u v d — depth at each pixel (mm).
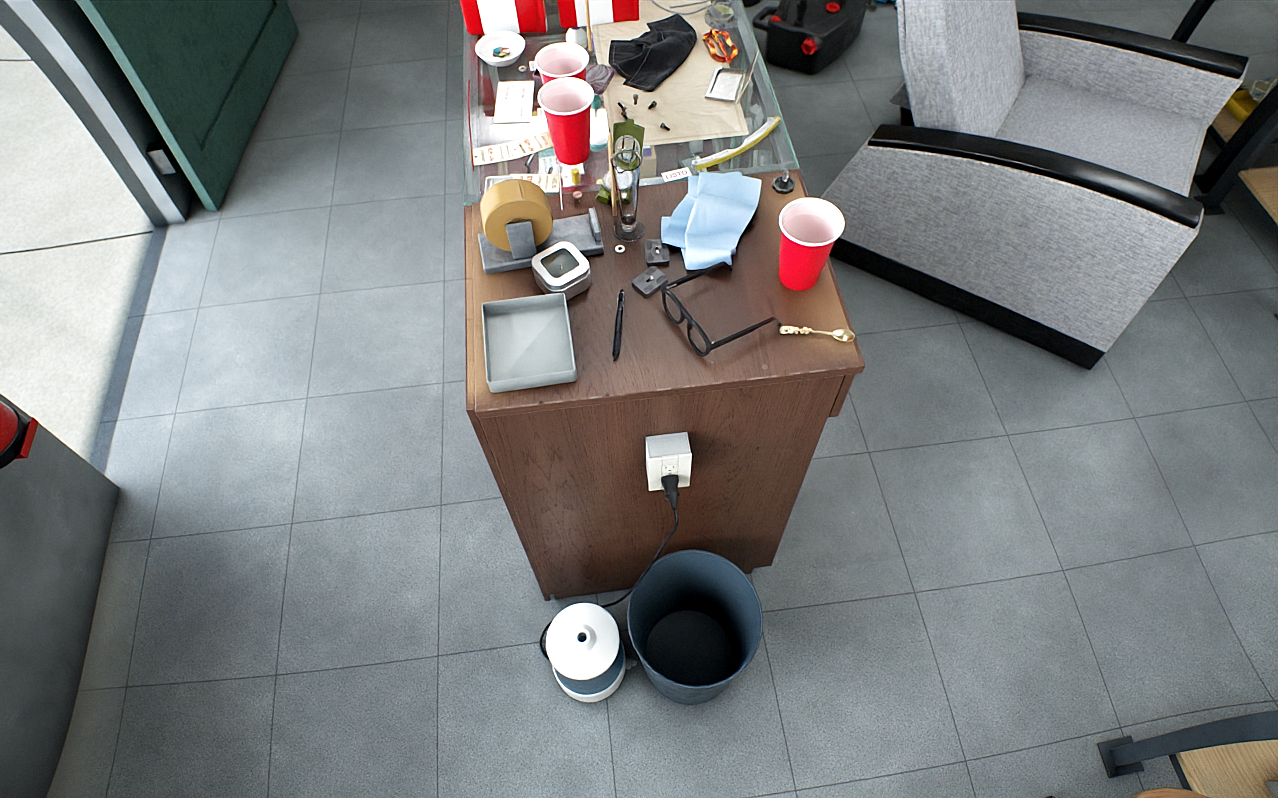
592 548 1618
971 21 1957
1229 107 2583
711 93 1452
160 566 1965
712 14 1561
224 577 1949
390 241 2561
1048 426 2142
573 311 1184
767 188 1318
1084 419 2151
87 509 1928
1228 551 1929
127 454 2145
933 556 1948
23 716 1625
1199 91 2098
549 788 1681
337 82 3024
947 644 1831
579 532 1534
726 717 1754
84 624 1849
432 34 3180
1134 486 2037
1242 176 2421
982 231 2081
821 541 1974
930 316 2354
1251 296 2380
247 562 1971
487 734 1743
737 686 1789
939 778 1673
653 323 1169
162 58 2290
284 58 3089
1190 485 2033
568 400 1098
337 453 2137
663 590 1734
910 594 1897
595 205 1305
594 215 1237
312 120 2903
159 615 1895
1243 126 2443
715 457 1324
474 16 1532
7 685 1594
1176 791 1159
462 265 2500
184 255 2548
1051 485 2046
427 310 2403
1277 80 2646
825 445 2123
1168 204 1750
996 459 2091
